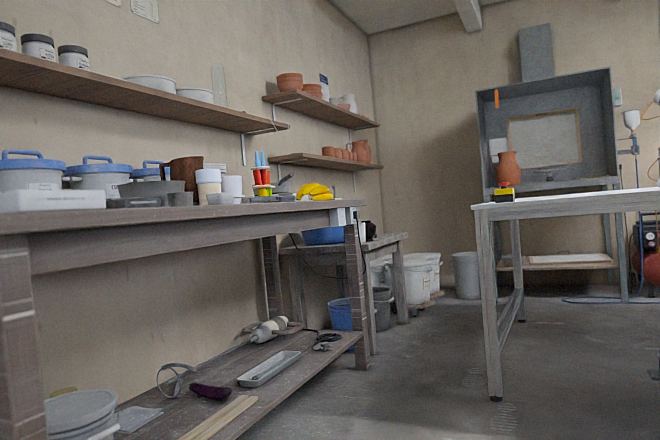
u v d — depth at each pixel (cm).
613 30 374.2
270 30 287.6
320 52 354.1
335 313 270.6
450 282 440.3
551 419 165.7
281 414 190.3
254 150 261.8
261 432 175.9
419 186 447.2
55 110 154.3
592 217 388.3
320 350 206.5
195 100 182.7
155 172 165.0
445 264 441.2
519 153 386.9
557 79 336.3
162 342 189.8
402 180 453.7
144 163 169.3
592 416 165.0
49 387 145.8
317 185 212.3
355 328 233.7
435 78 434.9
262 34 278.5
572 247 395.8
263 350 214.3
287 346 217.4
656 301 315.7
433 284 364.6
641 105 369.4
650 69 365.5
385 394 201.2
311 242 273.0
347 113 331.2
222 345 224.3
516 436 156.2
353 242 231.4
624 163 376.5
